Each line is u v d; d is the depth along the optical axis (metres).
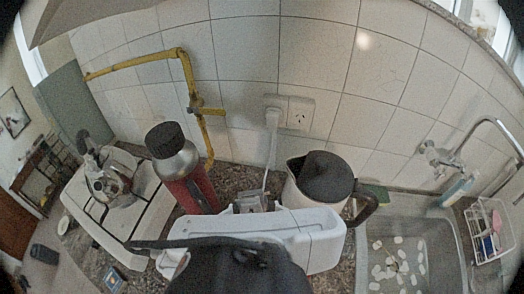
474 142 0.252
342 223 0.149
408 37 0.192
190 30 0.291
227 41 0.303
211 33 0.293
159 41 0.315
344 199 0.248
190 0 0.237
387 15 0.181
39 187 0.989
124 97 0.482
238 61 0.334
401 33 0.193
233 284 0.064
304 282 0.086
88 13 0.093
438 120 0.278
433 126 0.295
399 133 0.351
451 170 0.359
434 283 0.298
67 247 0.288
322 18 0.230
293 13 0.236
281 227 0.164
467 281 0.164
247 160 0.579
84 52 0.338
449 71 0.188
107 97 0.500
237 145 0.535
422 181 0.440
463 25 0.096
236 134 0.500
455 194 0.327
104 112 0.580
